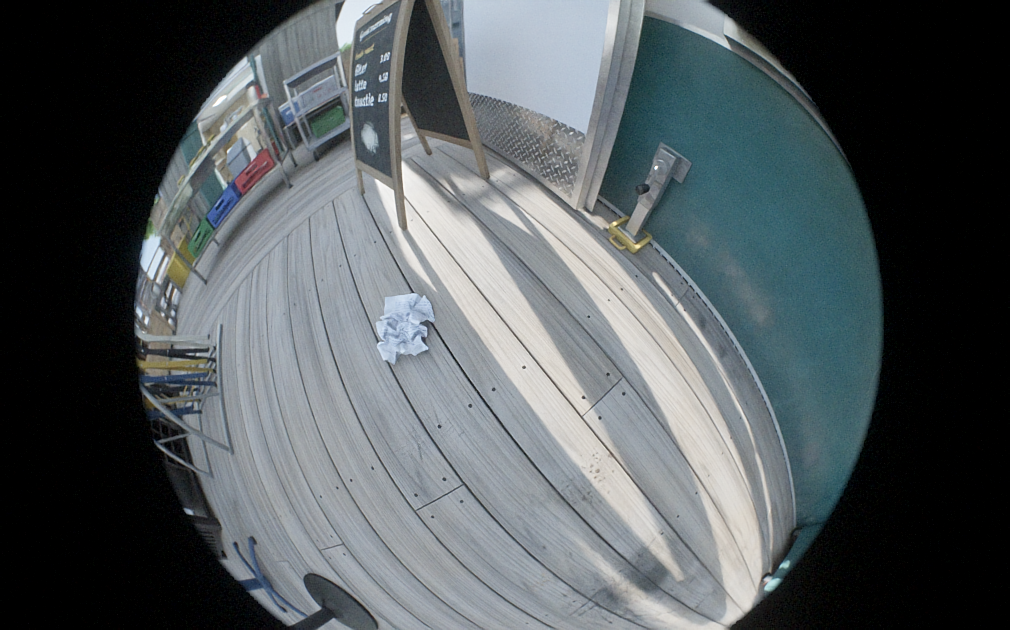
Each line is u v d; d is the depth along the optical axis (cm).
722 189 37.5
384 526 36.3
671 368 54.1
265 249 73.4
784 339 35.6
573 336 57.6
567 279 64.3
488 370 53.8
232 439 35.3
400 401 50.1
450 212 75.0
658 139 44.5
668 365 54.4
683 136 37.2
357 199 81.6
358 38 20.3
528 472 44.6
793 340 32.0
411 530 36.9
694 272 61.8
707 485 39.0
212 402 38.1
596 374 53.7
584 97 40.0
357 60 29.0
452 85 44.4
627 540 35.4
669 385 52.2
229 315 57.3
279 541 22.7
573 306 60.9
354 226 74.0
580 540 36.8
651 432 47.5
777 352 39.3
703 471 41.2
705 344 56.9
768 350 43.0
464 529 38.2
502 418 49.5
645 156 52.4
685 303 62.6
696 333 58.4
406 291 61.9
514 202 78.0
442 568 32.6
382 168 58.2
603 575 30.9
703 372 53.3
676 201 53.6
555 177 71.1
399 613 21.3
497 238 70.1
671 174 45.9
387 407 49.3
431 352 55.2
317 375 51.0
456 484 43.0
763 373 46.7
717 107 21.8
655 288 64.3
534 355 55.5
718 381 52.0
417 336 53.6
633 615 19.7
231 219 103.8
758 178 25.2
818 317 20.6
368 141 54.2
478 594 29.1
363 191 81.6
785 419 36.9
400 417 48.6
